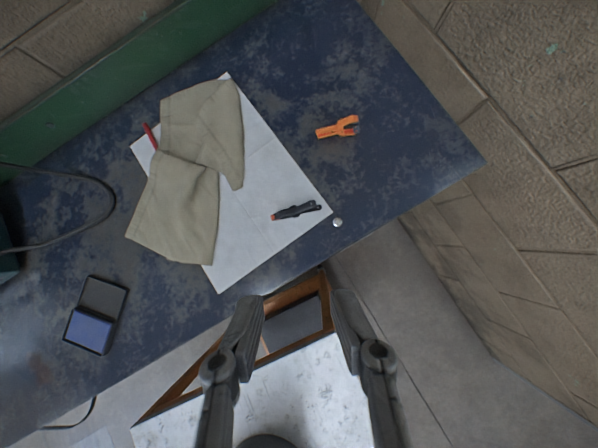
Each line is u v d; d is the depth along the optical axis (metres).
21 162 0.470
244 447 0.340
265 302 1.041
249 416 0.361
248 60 0.453
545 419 1.017
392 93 0.407
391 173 0.390
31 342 0.442
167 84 0.471
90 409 0.826
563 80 0.321
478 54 0.403
